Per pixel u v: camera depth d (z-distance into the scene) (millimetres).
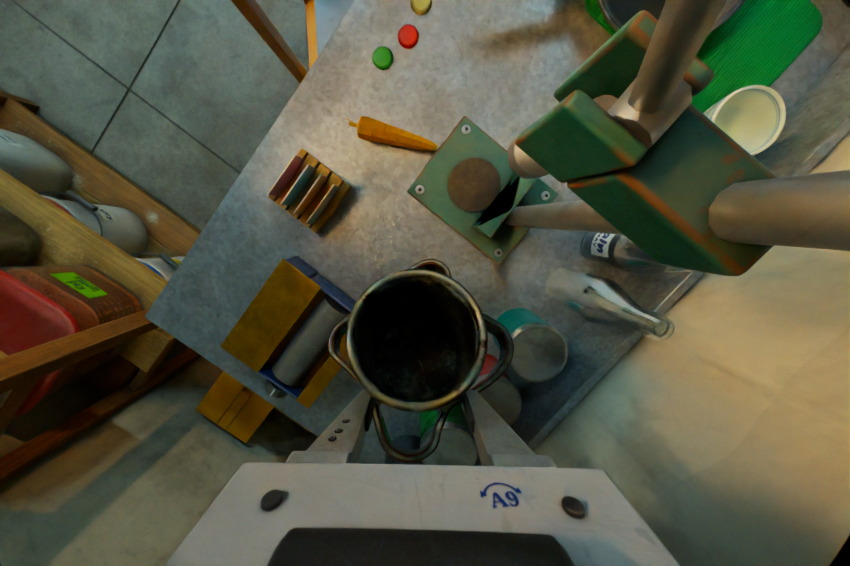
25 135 1198
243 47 1231
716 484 274
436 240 492
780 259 349
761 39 440
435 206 472
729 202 136
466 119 452
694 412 319
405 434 546
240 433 1025
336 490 101
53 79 1260
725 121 444
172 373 1112
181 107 1269
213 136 1284
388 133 443
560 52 448
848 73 413
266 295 452
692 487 285
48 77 1259
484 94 458
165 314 516
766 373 294
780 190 120
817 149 381
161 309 515
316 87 459
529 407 491
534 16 442
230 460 1014
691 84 123
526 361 433
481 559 67
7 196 847
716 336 348
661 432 331
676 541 272
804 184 114
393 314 253
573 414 435
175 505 836
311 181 459
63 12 1223
